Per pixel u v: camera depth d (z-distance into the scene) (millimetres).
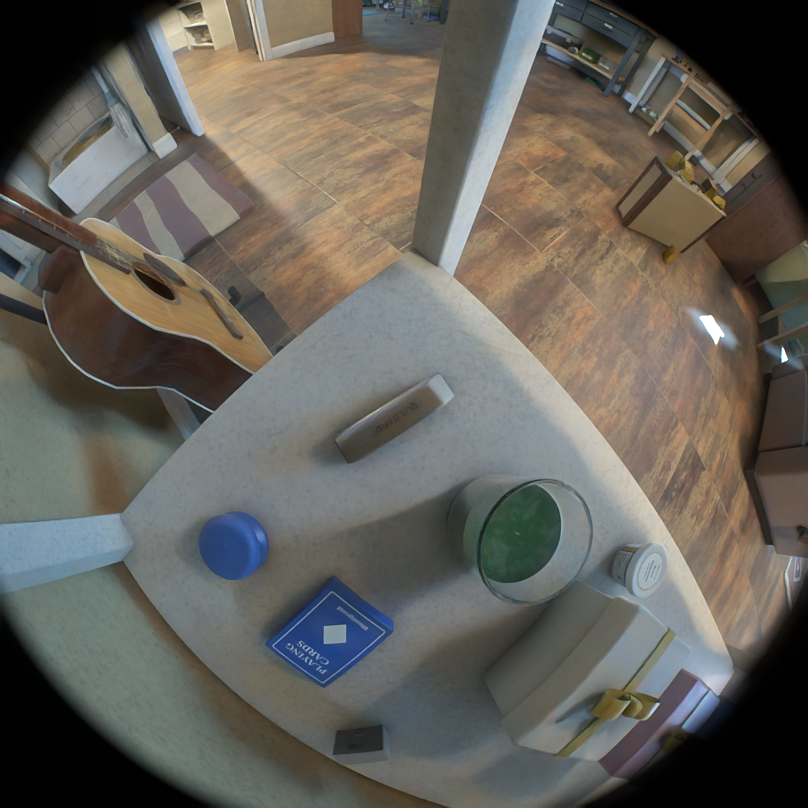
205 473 239
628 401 830
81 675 87
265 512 236
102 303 225
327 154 985
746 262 898
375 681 206
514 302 873
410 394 242
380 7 1978
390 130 1039
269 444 248
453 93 124
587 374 839
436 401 242
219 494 236
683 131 1355
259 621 214
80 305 215
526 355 277
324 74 1197
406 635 219
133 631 179
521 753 179
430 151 178
